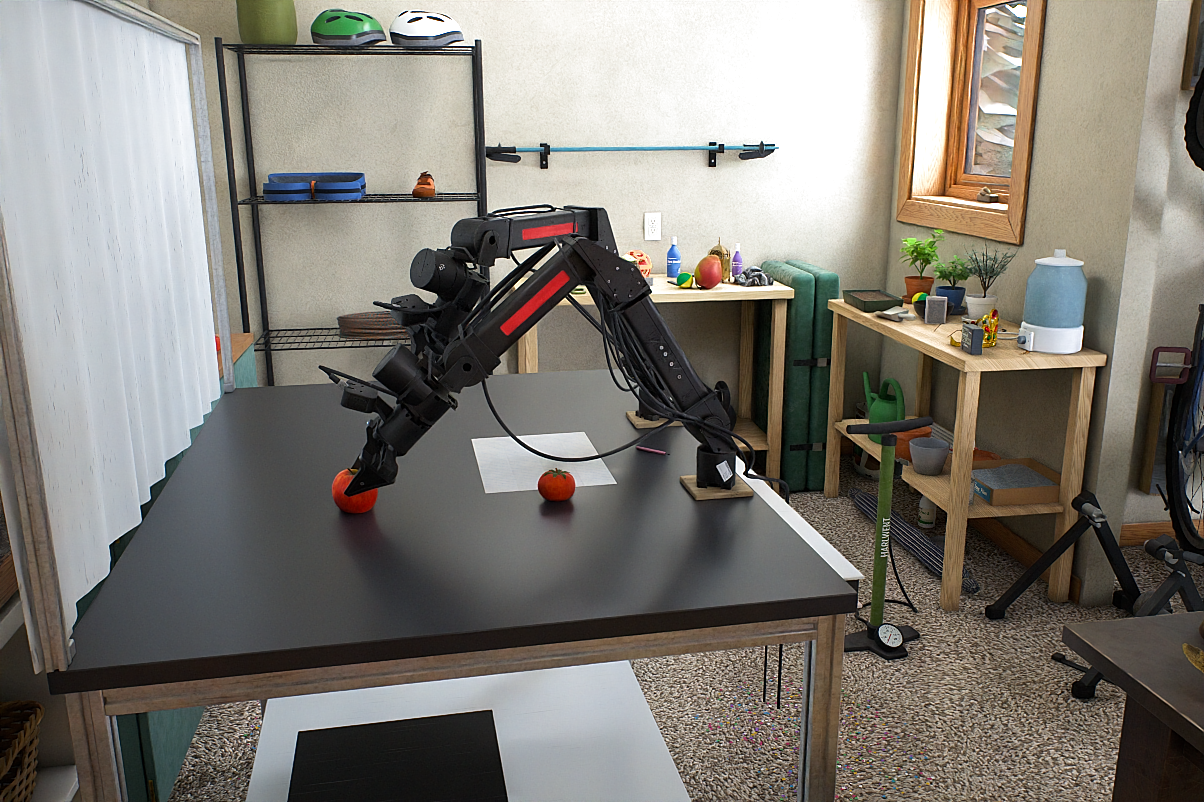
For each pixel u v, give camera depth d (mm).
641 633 1209
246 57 3894
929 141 4186
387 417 1483
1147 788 1099
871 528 3837
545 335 4348
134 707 1117
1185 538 3317
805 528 1465
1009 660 2884
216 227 2156
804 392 4091
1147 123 2827
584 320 4357
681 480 1641
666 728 2565
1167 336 3479
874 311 3710
